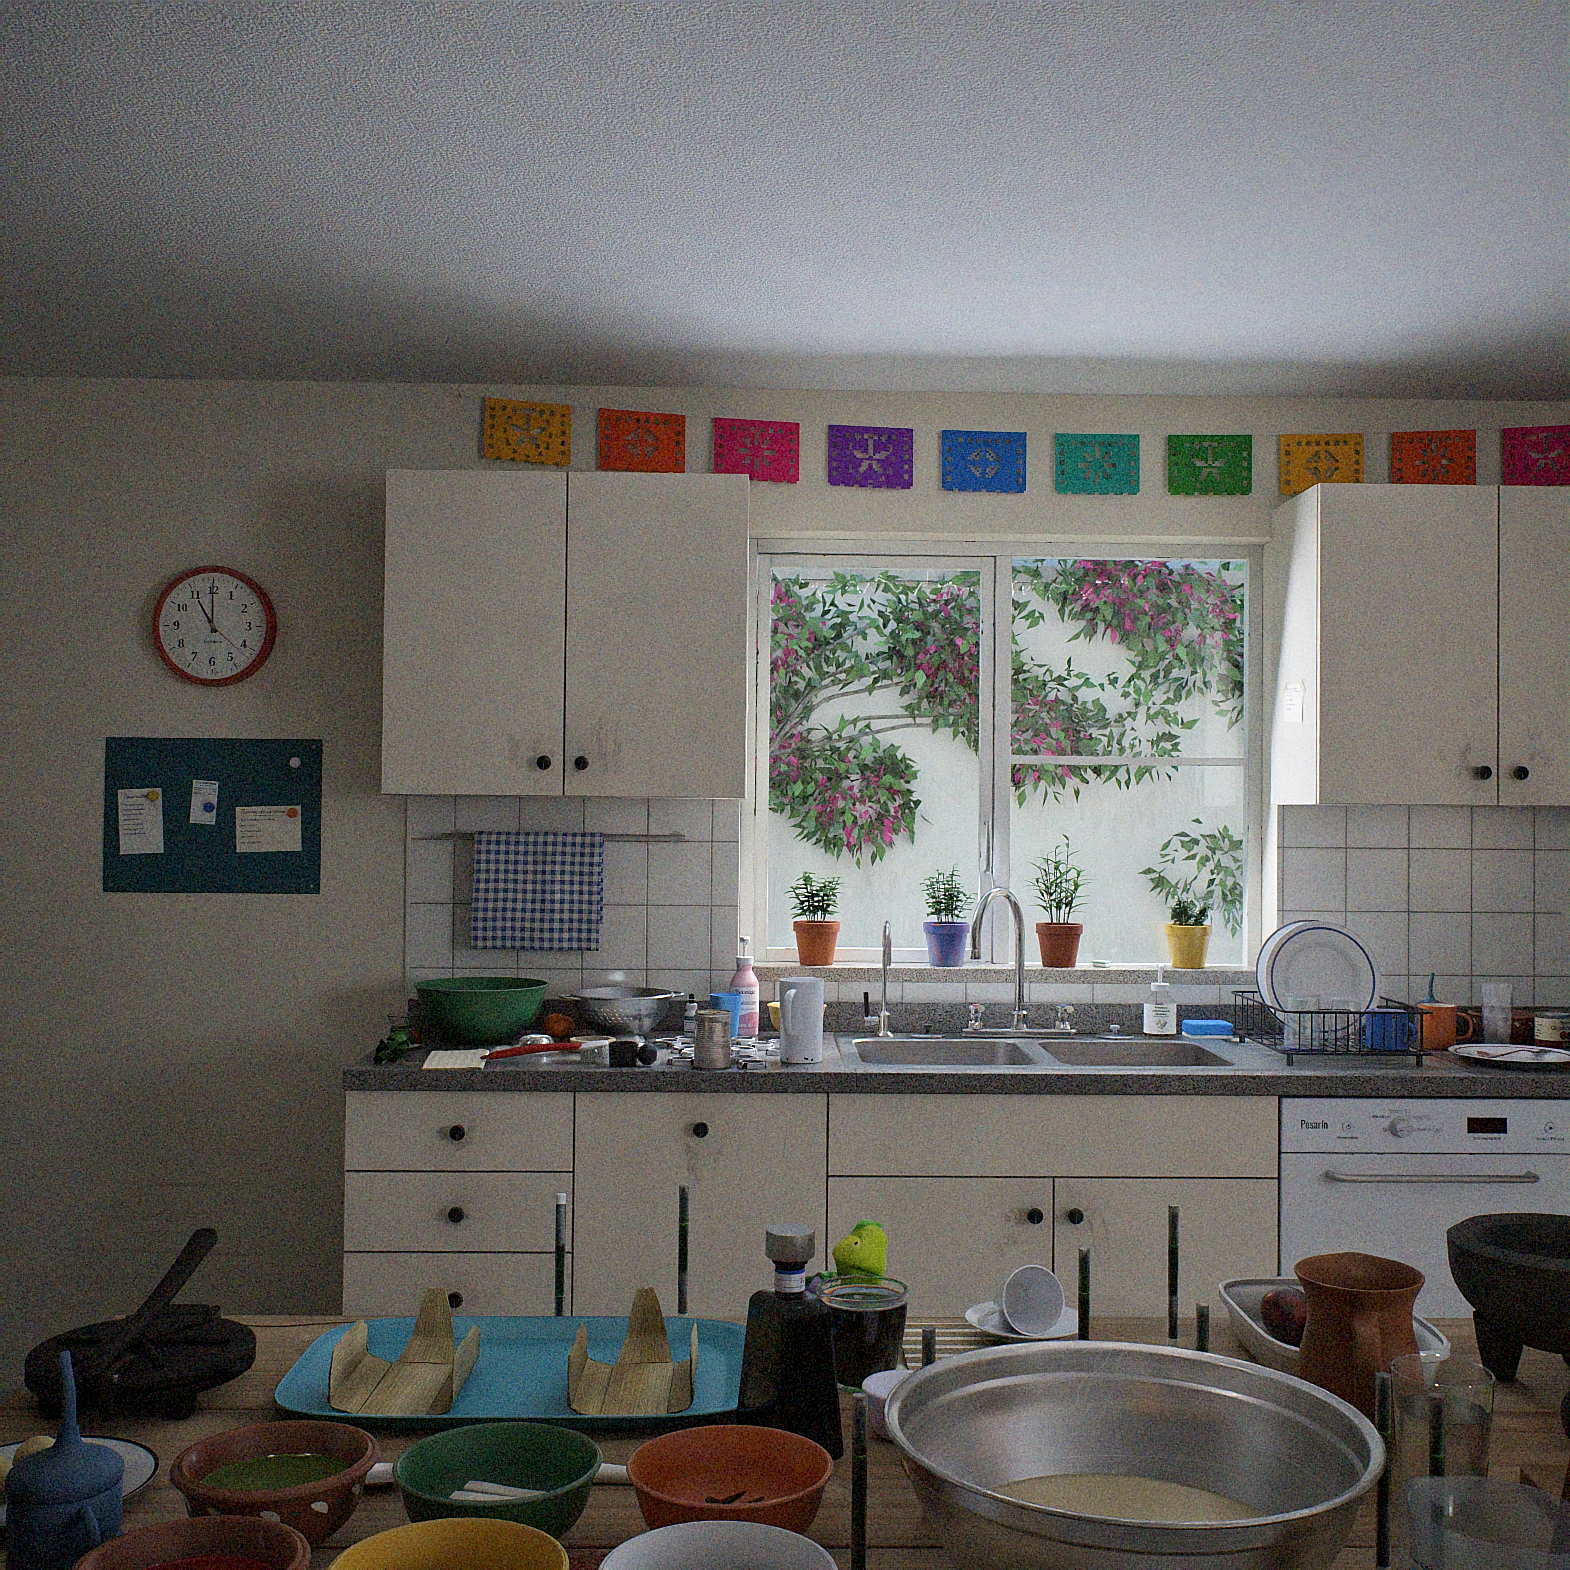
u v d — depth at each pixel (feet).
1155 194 8.642
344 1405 4.510
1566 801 11.664
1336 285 10.084
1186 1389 3.999
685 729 11.518
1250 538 12.799
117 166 8.404
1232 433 12.749
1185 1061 12.084
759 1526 3.418
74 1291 12.405
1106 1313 10.636
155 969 12.465
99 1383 4.369
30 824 12.462
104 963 12.456
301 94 7.536
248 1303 12.436
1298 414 12.764
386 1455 4.291
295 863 12.487
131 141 8.087
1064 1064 10.929
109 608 12.507
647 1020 11.702
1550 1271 4.685
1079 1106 10.657
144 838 12.460
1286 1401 3.832
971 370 12.088
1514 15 6.686
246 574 12.538
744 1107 10.603
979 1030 12.203
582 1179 10.568
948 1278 10.615
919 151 8.113
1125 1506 3.786
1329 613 11.647
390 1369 4.868
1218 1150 10.674
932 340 11.336
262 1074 12.470
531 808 12.546
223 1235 12.441
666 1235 10.575
